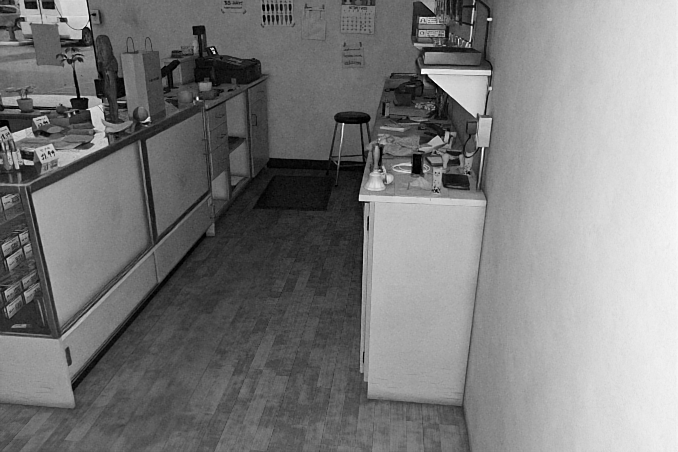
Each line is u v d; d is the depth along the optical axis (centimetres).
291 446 200.9
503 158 164.8
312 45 498.1
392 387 222.4
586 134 94.3
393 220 195.0
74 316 221.1
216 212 396.0
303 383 234.4
